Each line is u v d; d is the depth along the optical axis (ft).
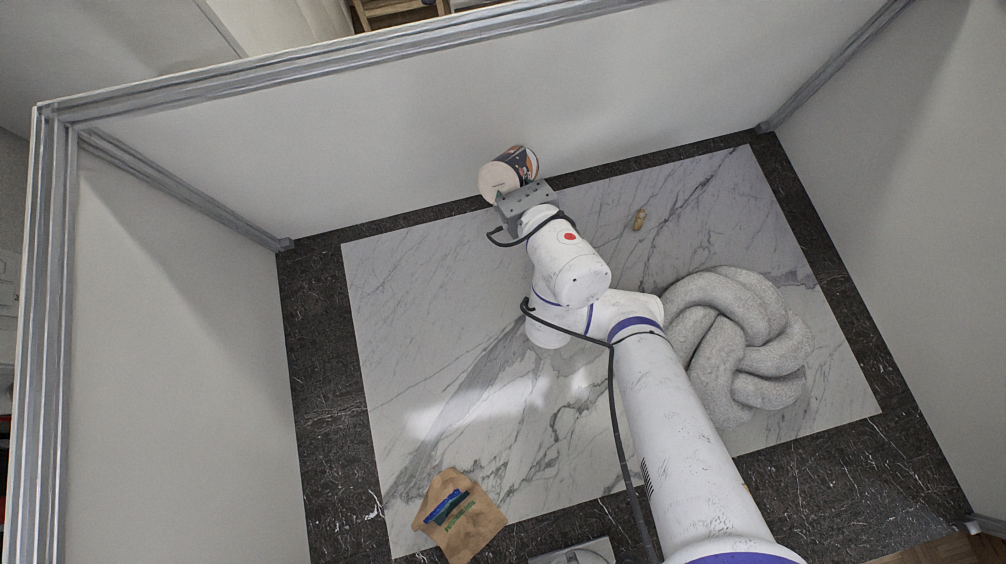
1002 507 2.863
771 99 3.551
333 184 3.031
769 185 3.824
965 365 2.864
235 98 2.068
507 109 2.726
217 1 2.441
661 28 2.384
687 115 3.433
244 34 2.702
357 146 2.684
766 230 3.695
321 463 3.185
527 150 2.910
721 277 2.979
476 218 3.748
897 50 2.782
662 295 3.535
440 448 3.205
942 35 2.524
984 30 2.332
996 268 2.555
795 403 3.280
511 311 3.505
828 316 3.474
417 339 3.444
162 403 2.080
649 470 1.328
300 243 3.695
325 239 3.705
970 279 2.705
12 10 2.110
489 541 3.029
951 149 2.626
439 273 3.604
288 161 2.645
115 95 1.841
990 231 2.537
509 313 3.500
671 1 2.211
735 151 3.923
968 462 3.008
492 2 7.751
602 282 1.960
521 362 3.385
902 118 2.858
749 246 3.654
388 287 3.572
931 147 2.732
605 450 3.193
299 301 3.546
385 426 3.254
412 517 3.073
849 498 3.091
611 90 2.827
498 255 3.647
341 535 3.046
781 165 3.882
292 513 2.932
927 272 2.953
